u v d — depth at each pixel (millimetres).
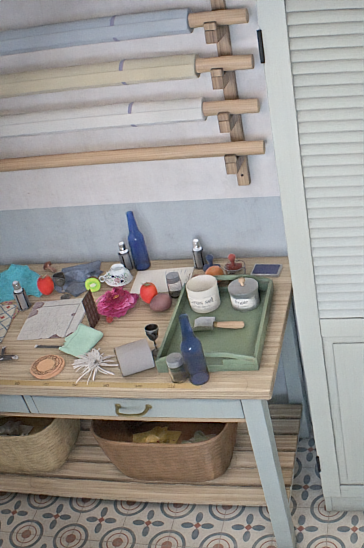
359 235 1790
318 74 1562
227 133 2174
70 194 2315
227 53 1993
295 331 2551
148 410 1943
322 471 2319
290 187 1715
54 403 1970
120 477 2385
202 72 1957
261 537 2399
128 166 2249
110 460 2356
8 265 2484
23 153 2228
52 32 1867
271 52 1522
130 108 2009
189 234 2393
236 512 2500
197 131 2173
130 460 2282
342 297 1907
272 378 1883
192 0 1934
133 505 2535
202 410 1950
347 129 1627
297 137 1639
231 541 2386
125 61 1942
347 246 1822
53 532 2419
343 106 1594
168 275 2209
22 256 2472
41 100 2118
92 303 2110
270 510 2197
